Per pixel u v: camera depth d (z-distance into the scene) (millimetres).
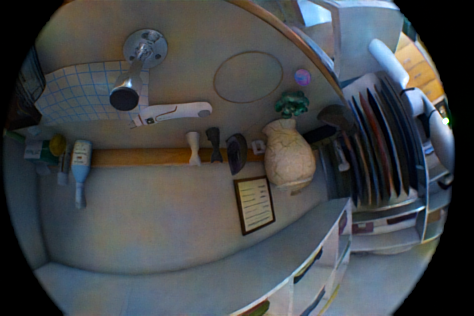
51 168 184
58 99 79
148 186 436
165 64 156
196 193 524
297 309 249
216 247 485
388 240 398
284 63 186
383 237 499
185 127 372
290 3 330
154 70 160
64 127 152
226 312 157
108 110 197
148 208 411
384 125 519
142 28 82
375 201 784
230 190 604
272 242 544
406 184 325
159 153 467
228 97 275
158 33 99
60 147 150
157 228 403
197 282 296
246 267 371
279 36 129
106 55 90
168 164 481
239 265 394
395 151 575
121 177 389
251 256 452
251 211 615
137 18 65
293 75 216
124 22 60
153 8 61
